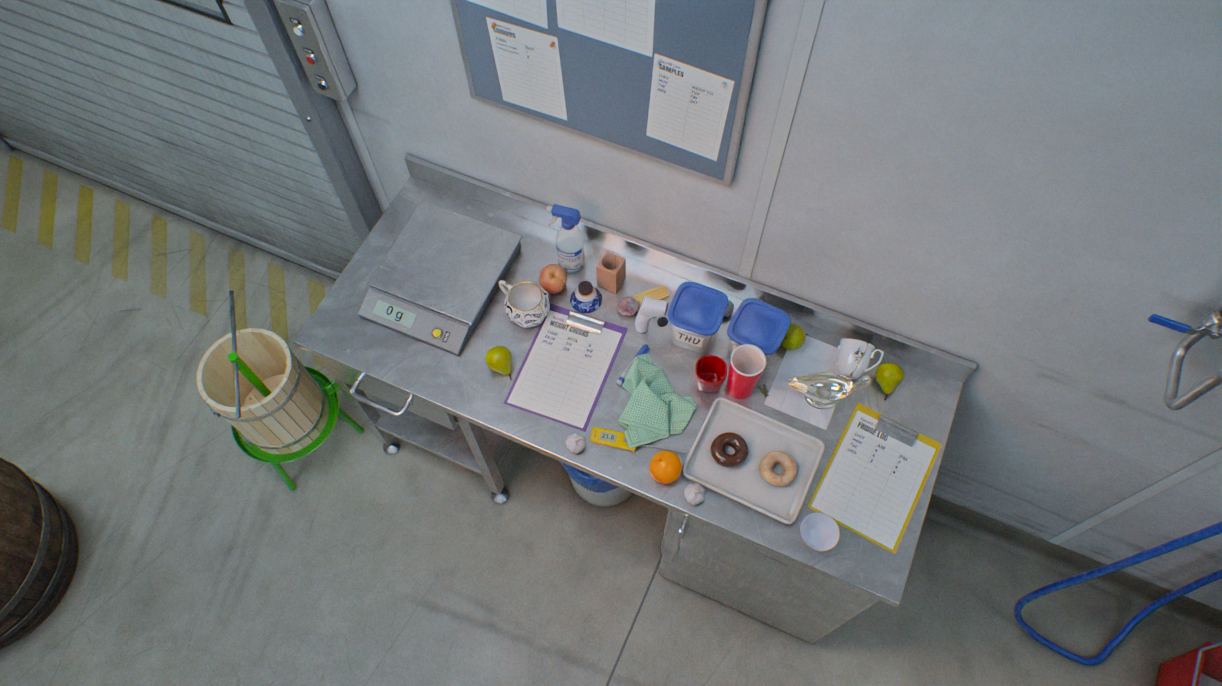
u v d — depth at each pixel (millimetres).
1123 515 2388
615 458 2047
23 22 2613
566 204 2264
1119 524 2441
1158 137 1345
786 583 2187
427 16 1859
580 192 2186
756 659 2677
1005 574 2794
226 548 2857
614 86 1756
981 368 2083
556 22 1671
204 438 3044
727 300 2096
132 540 2873
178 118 2719
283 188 2831
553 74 1804
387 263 2240
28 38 2695
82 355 3207
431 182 2438
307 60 2067
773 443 2058
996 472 2494
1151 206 1462
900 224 1772
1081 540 2627
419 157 2387
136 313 3291
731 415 2094
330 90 2153
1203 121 1290
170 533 2883
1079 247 1612
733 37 1513
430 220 2304
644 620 2736
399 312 2197
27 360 3199
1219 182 1366
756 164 1806
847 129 1612
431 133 2254
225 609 2763
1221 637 2695
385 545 2857
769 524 1968
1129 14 1202
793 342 2128
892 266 1899
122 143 3121
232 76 2352
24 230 3481
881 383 2095
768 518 1974
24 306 3310
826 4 1400
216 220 3371
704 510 1985
